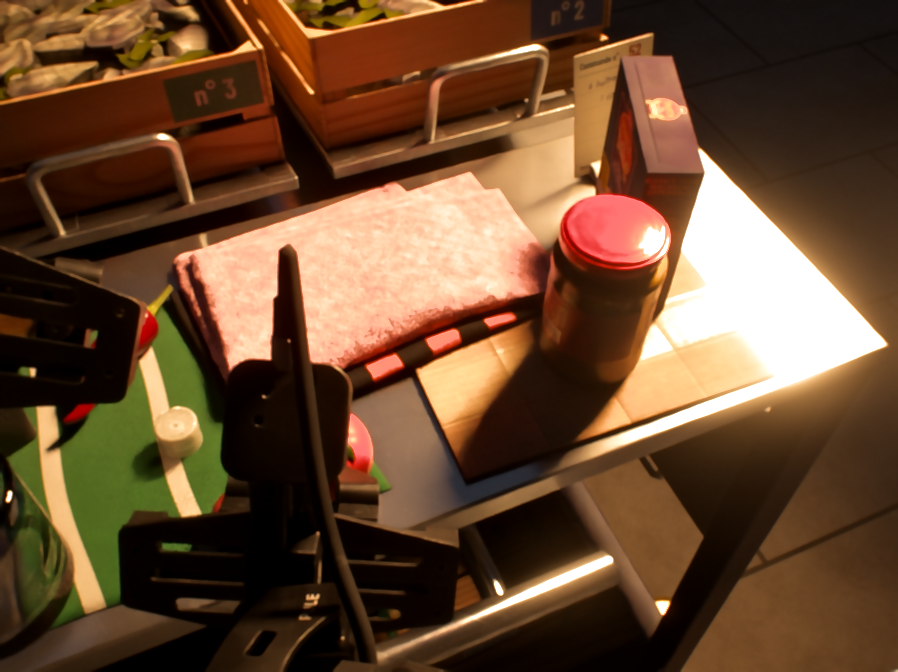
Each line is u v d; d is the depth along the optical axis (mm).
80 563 517
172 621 499
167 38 765
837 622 1402
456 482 559
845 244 1956
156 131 683
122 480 554
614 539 1229
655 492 1546
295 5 821
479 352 620
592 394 599
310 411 324
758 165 2126
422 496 552
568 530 1090
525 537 1082
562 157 767
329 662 326
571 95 810
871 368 657
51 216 656
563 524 1095
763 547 1483
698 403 602
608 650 1125
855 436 1630
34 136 648
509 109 795
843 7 2600
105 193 696
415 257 654
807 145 2179
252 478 332
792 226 1990
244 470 332
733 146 2171
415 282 634
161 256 681
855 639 1385
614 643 1121
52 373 380
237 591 394
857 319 653
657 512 1521
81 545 525
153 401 593
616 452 578
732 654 1366
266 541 353
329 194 865
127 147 630
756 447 769
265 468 333
